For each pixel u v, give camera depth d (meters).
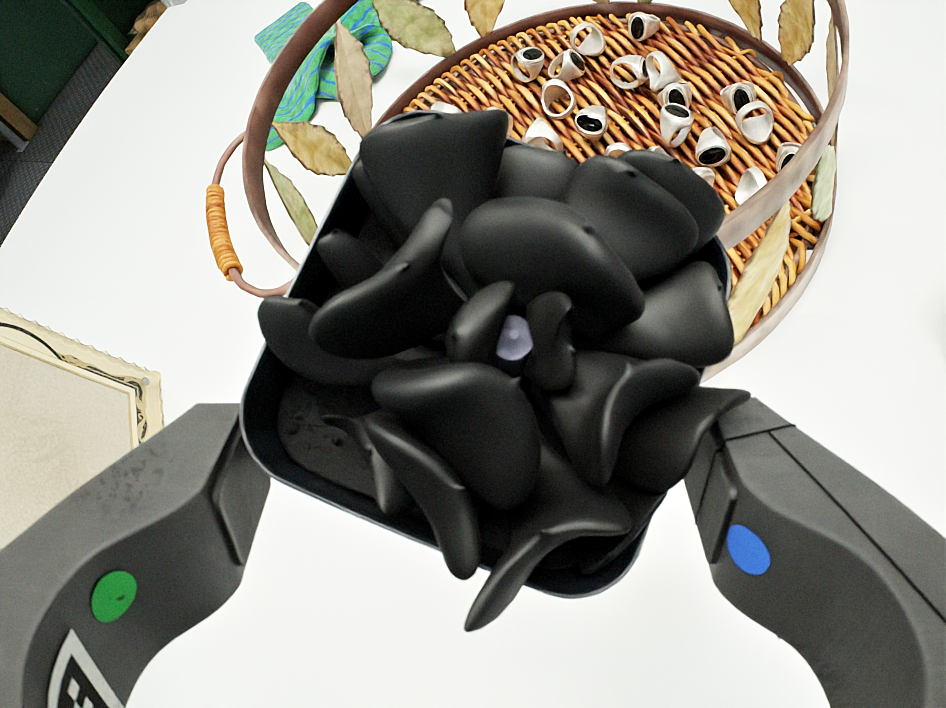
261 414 0.105
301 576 0.393
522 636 0.336
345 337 0.086
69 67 2.774
